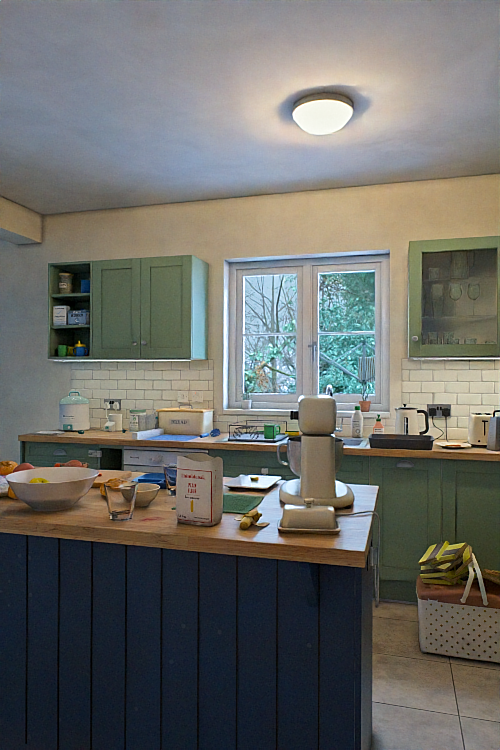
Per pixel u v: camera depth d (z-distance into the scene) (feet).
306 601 4.965
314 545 4.323
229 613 5.166
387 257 12.524
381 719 6.822
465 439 11.630
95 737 5.552
